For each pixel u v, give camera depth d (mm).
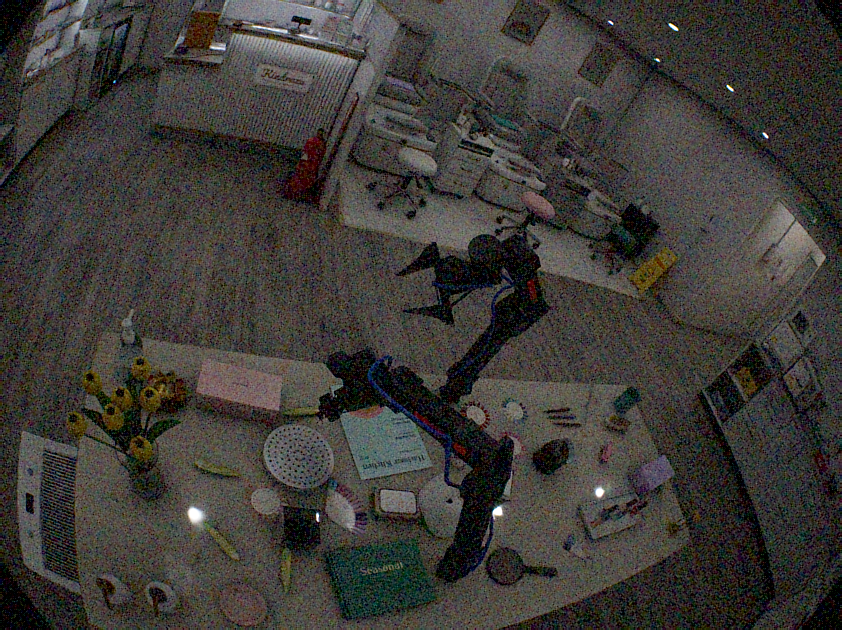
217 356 1069
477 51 4698
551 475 1278
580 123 5172
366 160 3762
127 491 704
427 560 926
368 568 834
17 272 1501
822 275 2850
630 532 1221
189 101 2737
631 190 5532
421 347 2583
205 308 2073
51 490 678
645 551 1180
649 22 2486
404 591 823
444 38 4498
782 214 3690
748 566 2300
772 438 2772
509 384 1491
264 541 796
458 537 811
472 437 735
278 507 869
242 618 635
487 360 1182
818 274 2895
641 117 5370
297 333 2250
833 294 2698
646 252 5223
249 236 2585
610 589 1846
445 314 876
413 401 784
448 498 1027
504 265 899
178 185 2603
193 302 2060
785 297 5611
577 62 4964
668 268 4565
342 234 3007
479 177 4008
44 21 1300
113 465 723
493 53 4747
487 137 3957
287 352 2138
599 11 3493
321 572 801
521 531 1087
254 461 924
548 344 3165
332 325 2399
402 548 904
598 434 1506
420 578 862
